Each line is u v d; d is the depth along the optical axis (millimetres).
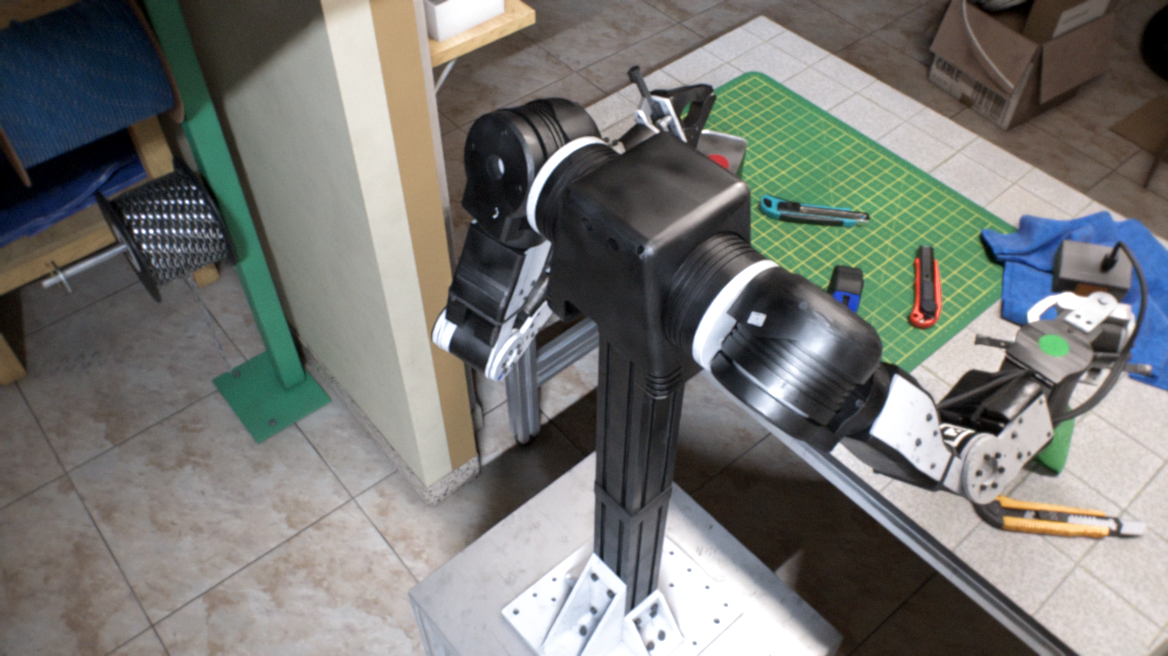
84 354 2239
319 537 1938
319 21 1166
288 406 2140
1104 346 912
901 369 758
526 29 3128
